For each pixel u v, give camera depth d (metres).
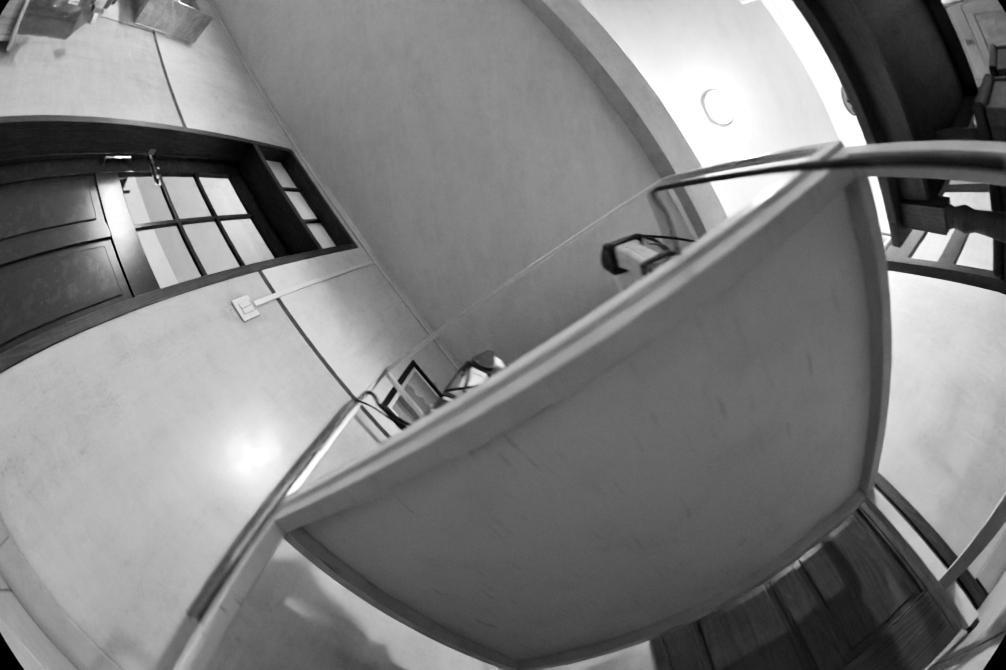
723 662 0.513
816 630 0.377
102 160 0.594
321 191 2.180
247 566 0.406
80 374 0.347
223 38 1.609
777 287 0.387
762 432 0.462
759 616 0.569
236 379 0.880
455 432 0.425
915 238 0.444
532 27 1.893
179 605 0.310
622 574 0.584
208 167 1.333
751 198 2.185
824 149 0.327
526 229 2.380
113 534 0.265
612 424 0.460
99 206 0.590
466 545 0.557
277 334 1.169
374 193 2.331
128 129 0.647
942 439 0.379
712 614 0.695
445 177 2.286
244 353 0.965
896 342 0.797
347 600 0.729
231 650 0.335
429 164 2.259
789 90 1.814
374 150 2.230
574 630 0.686
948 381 0.448
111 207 0.649
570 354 0.399
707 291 0.356
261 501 0.722
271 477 0.805
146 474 0.436
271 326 1.158
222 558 0.501
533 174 2.259
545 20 1.810
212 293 0.932
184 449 0.582
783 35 1.615
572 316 2.559
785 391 0.437
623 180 2.235
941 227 0.240
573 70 1.997
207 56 1.324
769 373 0.428
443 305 2.574
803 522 0.556
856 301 0.381
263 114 1.852
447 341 2.661
